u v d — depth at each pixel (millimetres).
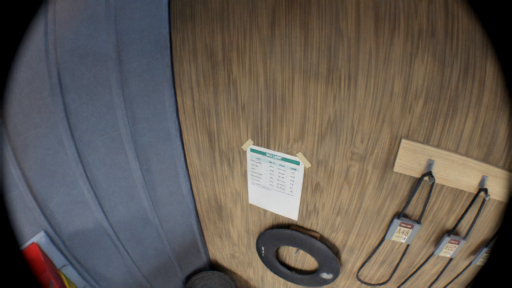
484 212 425
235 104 784
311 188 764
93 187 678
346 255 805
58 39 433
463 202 471
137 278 914
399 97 498
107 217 744
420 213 574
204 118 891
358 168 643
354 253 780
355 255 781
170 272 1135
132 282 884
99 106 645
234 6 623
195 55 783
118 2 567
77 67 530
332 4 485
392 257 690
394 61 468
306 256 927
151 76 805
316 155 702
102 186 714
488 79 322
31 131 431
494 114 340
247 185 921
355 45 506
